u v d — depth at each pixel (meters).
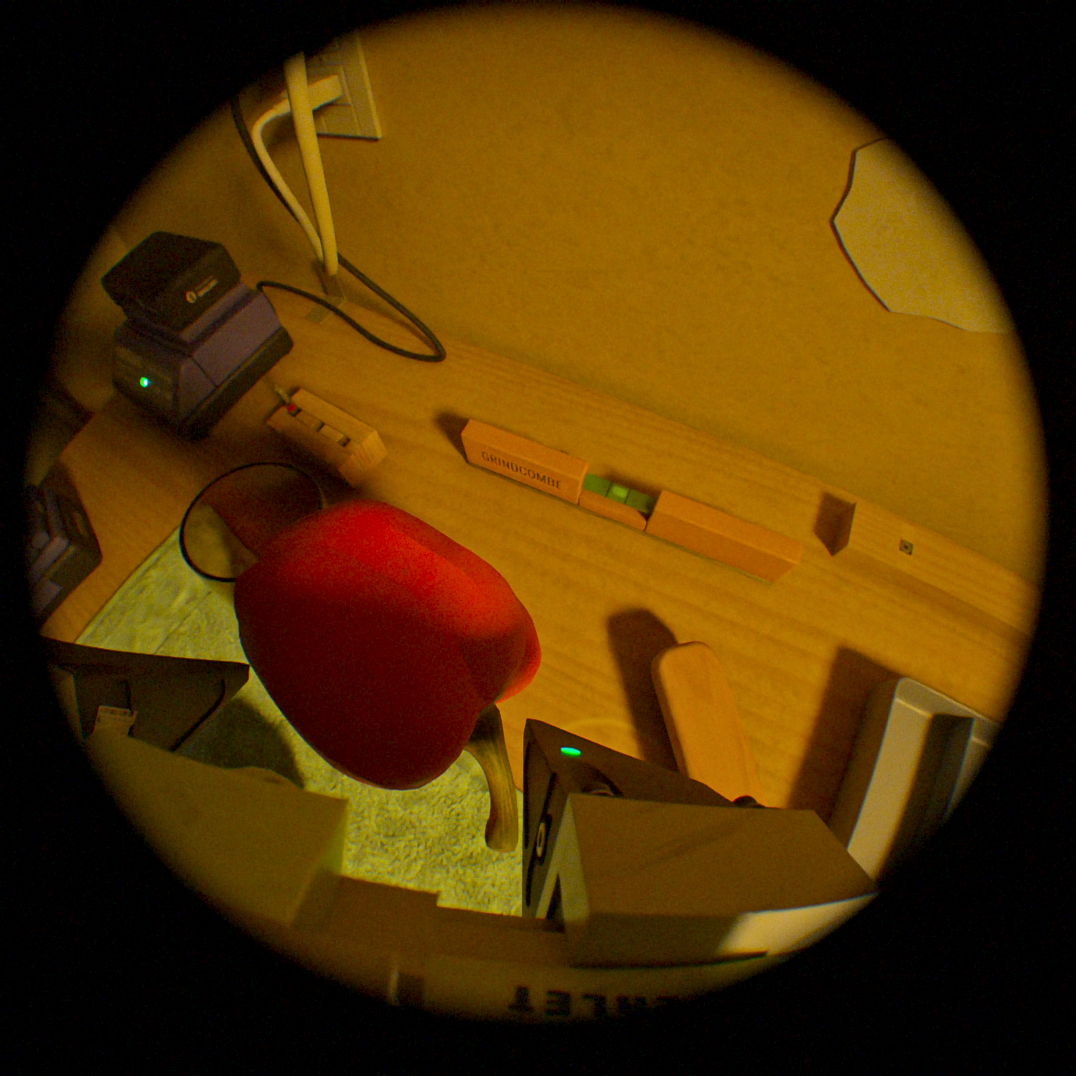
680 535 0.285
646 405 0.371
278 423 0.328
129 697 0.074
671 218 0.238
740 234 0.226
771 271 0.234
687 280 0.264
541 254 0.301
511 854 0.219
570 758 0.089
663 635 0.275
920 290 0.196
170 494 0.338
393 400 0.373
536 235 0.290
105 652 0.086
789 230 0.211
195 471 0.347
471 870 0.216
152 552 0.313
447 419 0.361
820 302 0.233
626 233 0.259
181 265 0.295
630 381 0.358
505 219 0.290
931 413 0.245
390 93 0.245
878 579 0.286
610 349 0.341
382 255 0.376
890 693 0.227
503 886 0.212
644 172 0.224
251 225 0.424
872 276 0.205
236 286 0.336
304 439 0.319
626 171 0.228
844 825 0.203
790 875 0.051
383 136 0.275
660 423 0.352
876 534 0.281
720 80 0.170
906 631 0.268
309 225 0.223
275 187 0.259
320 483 0.337
